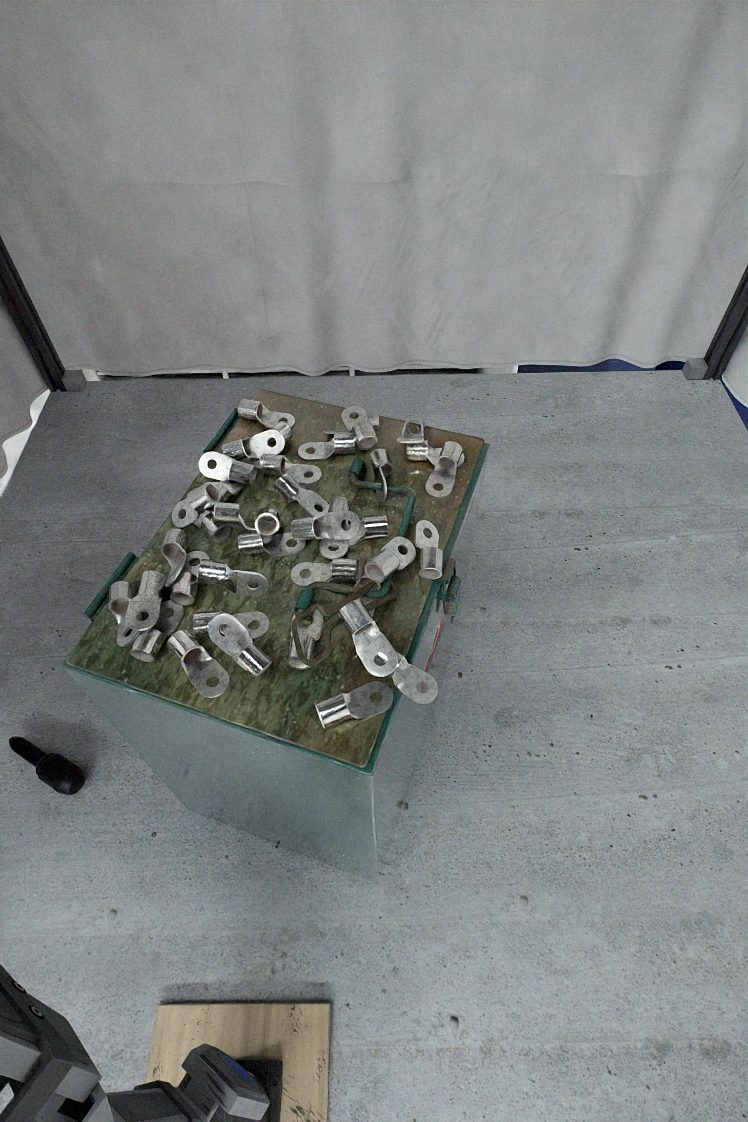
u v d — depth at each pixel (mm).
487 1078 551
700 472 986
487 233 960
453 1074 553
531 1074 552
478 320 1076
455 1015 578
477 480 523
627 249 982
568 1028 571
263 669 414
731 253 995
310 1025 567
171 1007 576
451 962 603
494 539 912
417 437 526
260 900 637
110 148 867
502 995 586
